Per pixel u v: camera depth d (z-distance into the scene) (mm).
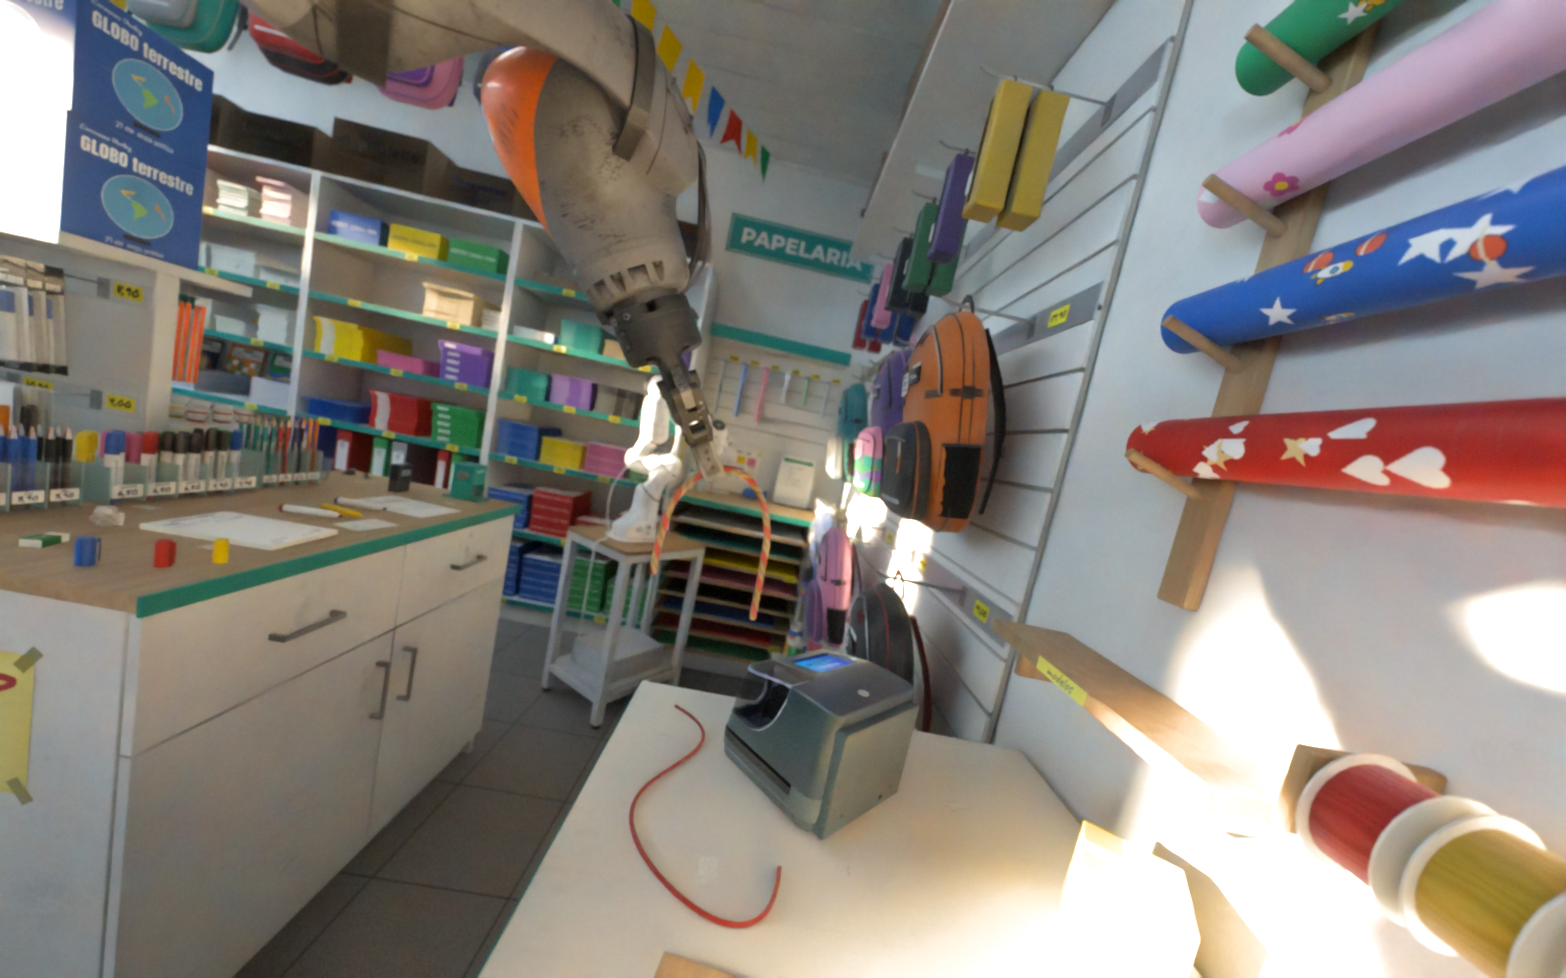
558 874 401
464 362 2572
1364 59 466
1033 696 771
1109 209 803
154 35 1024
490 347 2932
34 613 665
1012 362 1037
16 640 668
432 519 1274
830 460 2032
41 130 931
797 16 1889
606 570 2771
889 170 1683
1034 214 845
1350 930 356
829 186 2911
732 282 2952
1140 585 608
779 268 2953
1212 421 474
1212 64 671
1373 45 467
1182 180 682
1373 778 295
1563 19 294
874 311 1693
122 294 1049
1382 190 434
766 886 431
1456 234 316
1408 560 366
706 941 374
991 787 644
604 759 543
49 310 966
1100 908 402
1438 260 326
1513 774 298
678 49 1922
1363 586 390
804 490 3000
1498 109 369
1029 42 1099
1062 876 516
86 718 683
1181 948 374
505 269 2610
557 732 1917
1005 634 676
